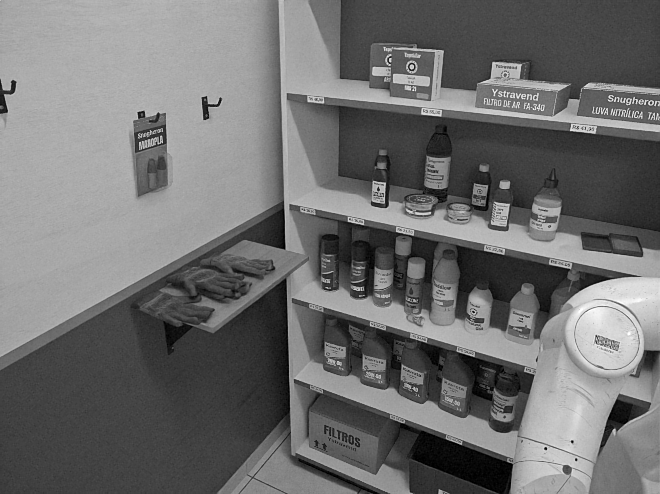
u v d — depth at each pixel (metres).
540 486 0.661
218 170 1.701
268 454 2.358
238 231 1.860
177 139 1.519
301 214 1.873
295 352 2.050
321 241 1.921
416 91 1.549
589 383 0.664
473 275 1.943
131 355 1.535
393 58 1.553
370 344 1.971
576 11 1.505
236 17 1.628
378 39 1.796
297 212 1.847
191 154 1.580
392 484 2.099
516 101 1.393
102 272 1.384
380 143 1.929
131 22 1.305
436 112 1.445
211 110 1.616
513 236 1.565
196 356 1.799
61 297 1.292
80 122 1.240
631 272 1.370
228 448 2.095
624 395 1.482
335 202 1.803
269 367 2.246
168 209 1.544
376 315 1.835
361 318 1.818
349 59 1.870
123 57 1.306
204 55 1.543
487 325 1.730
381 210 1.741
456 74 1.719
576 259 1.434
